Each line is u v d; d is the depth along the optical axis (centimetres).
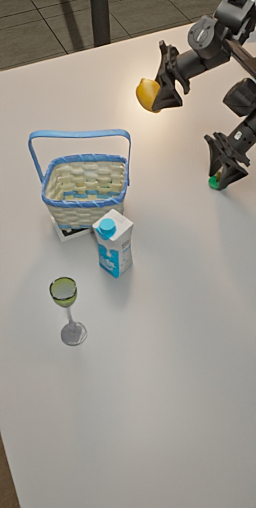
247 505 78.2
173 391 89.4
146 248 108.8
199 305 100.0
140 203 116.7
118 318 98.4
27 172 123.4
